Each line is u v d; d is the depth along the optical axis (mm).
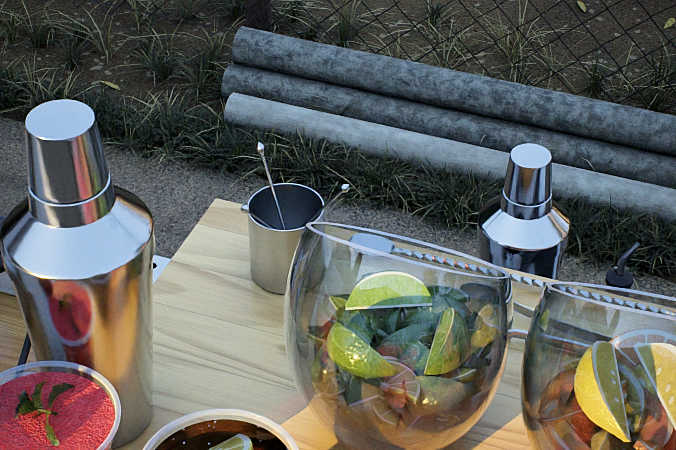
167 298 1063
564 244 1419
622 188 2893
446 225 2919
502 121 3060
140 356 909
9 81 3249
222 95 3233
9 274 856
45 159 811
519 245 1399
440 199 2948
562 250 1421
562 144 3001
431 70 3082
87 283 837
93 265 836
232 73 3209
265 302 1059
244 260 1096
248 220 1046
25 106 3195
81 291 840
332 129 3064
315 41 3438
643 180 2957
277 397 985
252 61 3199
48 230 837
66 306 850
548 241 1402
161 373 1003
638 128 2947
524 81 3303
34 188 829
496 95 3031
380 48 3418
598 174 2925
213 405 979
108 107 3196
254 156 3074
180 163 3055
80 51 3378
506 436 957
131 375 911
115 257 842
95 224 840
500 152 2984
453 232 2902
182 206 2969
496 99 3031
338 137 3060
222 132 3103
